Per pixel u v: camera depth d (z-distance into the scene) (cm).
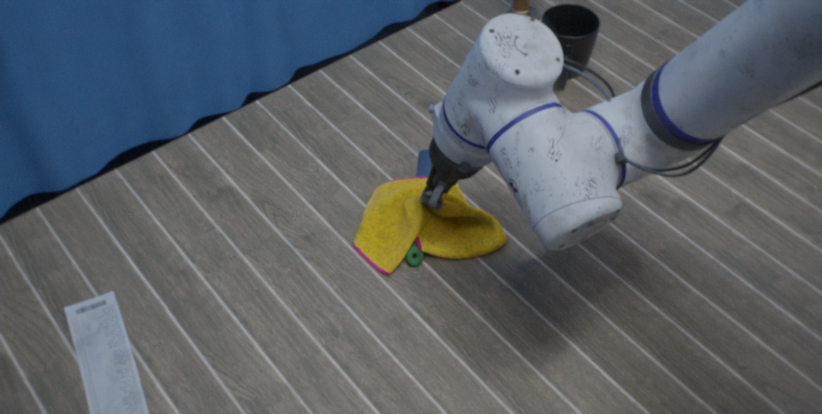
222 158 141.5
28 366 115.7
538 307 120.9
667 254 126.8
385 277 124.8
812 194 134.3
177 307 121.8
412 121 146.7
